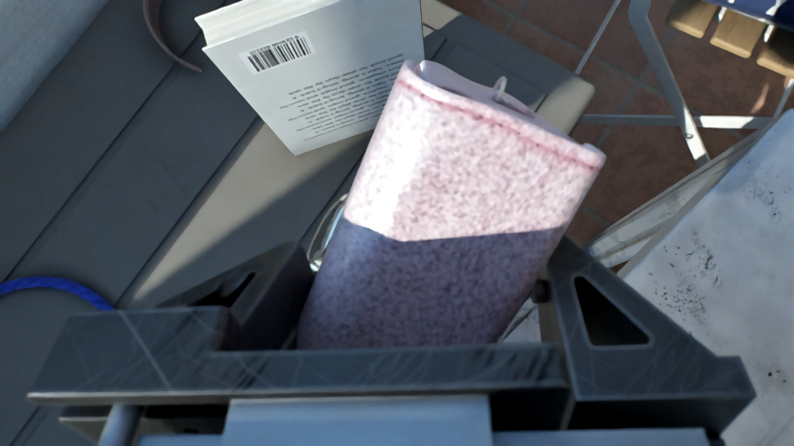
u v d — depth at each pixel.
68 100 0.584
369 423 0.076
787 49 0.592
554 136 0.102
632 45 1.097
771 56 0.592
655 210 0.486
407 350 0.080
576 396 0.096
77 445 0.496
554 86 0.527
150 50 0.586
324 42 0.367
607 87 1.082
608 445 0.074
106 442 0.081
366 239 0.112
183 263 0.525
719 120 0.756
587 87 0.523
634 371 0.098
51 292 0.534
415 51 0.417
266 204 0.529
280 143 0.543
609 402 0.096
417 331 0.118
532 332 0.848
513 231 0.109
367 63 0.411
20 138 0.580
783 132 0.326
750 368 0.298
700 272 0.313
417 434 0.074
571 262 0.118
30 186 0.565
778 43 0.594
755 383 0.296
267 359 0.082
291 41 0.355
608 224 1.020
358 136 0.535
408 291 0.114
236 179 0.539
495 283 0.113
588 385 0.097
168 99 0.569
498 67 0.535
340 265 0.116
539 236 0.109
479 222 0.108
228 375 0.081
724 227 0.317
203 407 0.089
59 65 0.600
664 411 0.098
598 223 1.022
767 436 0.290
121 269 0.531
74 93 0.585
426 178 0.106
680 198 0.436
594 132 1.064
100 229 0.544
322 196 0.525
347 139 0.535
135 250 0.534
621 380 0.097
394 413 0.076
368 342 0.119
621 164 1.043
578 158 0.103
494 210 0.107
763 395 0.294
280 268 0.119
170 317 0.090
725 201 0.321
